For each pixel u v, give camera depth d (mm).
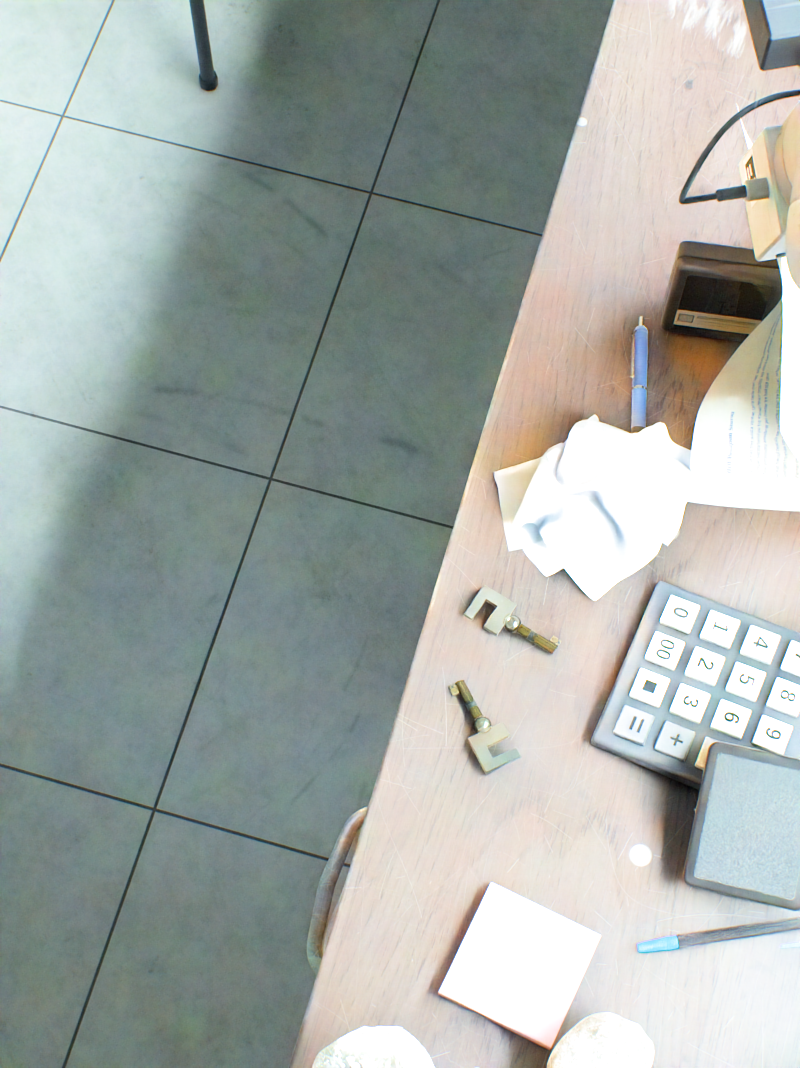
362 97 2254
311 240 2174
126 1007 1823
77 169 2210
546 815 1161
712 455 1253
